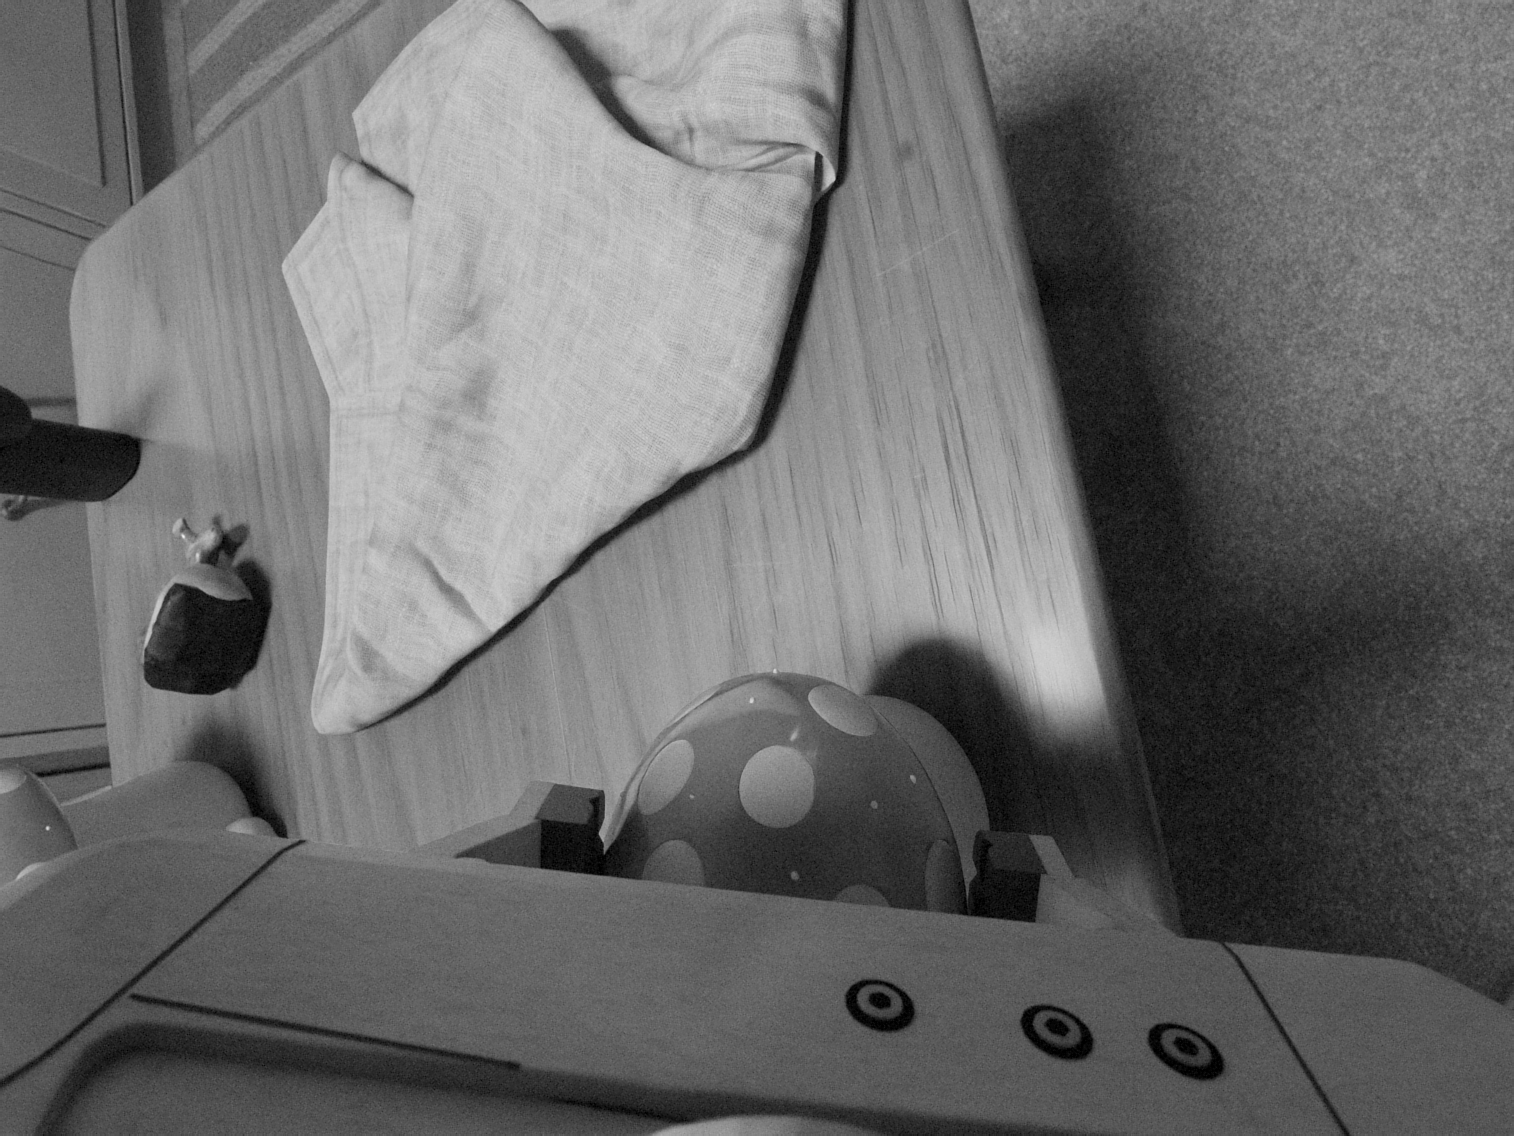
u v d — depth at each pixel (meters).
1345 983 0.117
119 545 0.424
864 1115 0.091
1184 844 0.694
